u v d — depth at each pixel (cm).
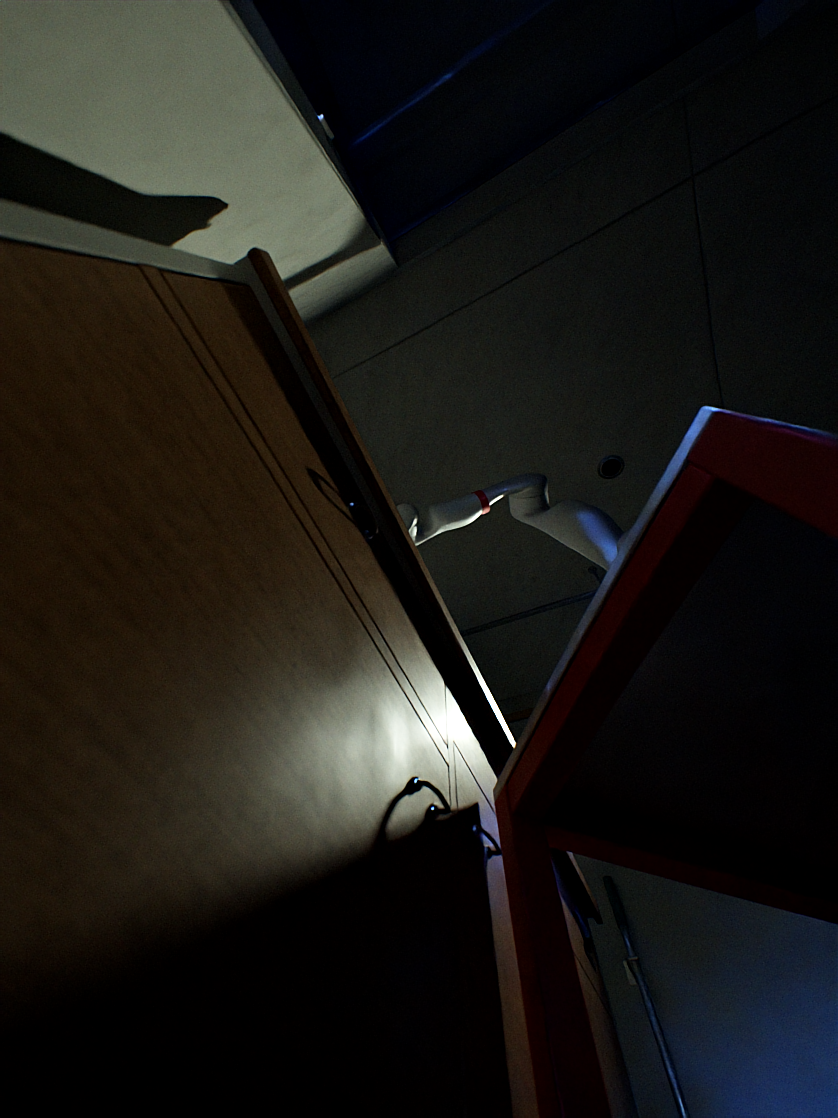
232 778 19.6
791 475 25.0
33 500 16.1
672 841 51.1
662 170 132.2
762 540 36.2
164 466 22.7
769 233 137.1
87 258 23.7
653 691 44.0
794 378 153.4
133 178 31.3
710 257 140.2
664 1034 120.7
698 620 40.0
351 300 147.7
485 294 148.1
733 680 42.6
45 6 18.6
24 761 13.2
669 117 127.6
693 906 137.2
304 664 27.8
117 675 16.4
